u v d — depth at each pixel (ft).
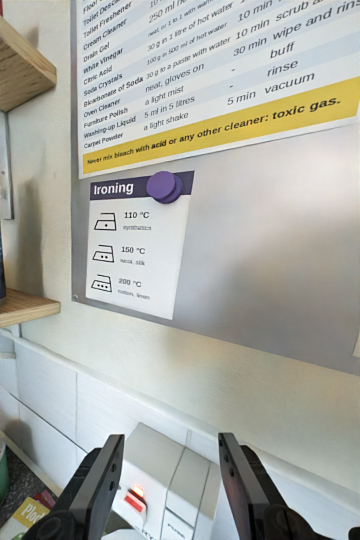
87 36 0.480
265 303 0.377
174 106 0.404
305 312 0.348
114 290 0.559
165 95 0.409
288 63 0.309
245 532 0.174
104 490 0.197
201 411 0.510
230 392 0.464
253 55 0.329
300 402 0.395
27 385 0.922
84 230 0.585
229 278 0.403
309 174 0.318
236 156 0.365
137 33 0.419
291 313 0.359
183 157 0.410
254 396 0.438
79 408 0.740
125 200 0.496
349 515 0.364
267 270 0.367
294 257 0.344
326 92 0.294
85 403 0.717
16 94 0.629
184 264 0.446
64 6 0.533
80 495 0.178
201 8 0.356
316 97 0.300
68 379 0.748
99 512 0.184
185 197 0.421
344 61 0.280
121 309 0.559
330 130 0.299
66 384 0.760
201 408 0.509
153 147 0.439
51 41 0.573
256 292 0.382
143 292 0.511
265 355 0.414
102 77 0.476
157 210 0.457
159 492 0.436
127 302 0.542
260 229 0.363
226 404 0.473
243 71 0.339
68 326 0.734
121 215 0.509
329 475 0.389
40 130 0.652
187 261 0.441
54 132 0.621
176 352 0.521
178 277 0.458
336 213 0.309
